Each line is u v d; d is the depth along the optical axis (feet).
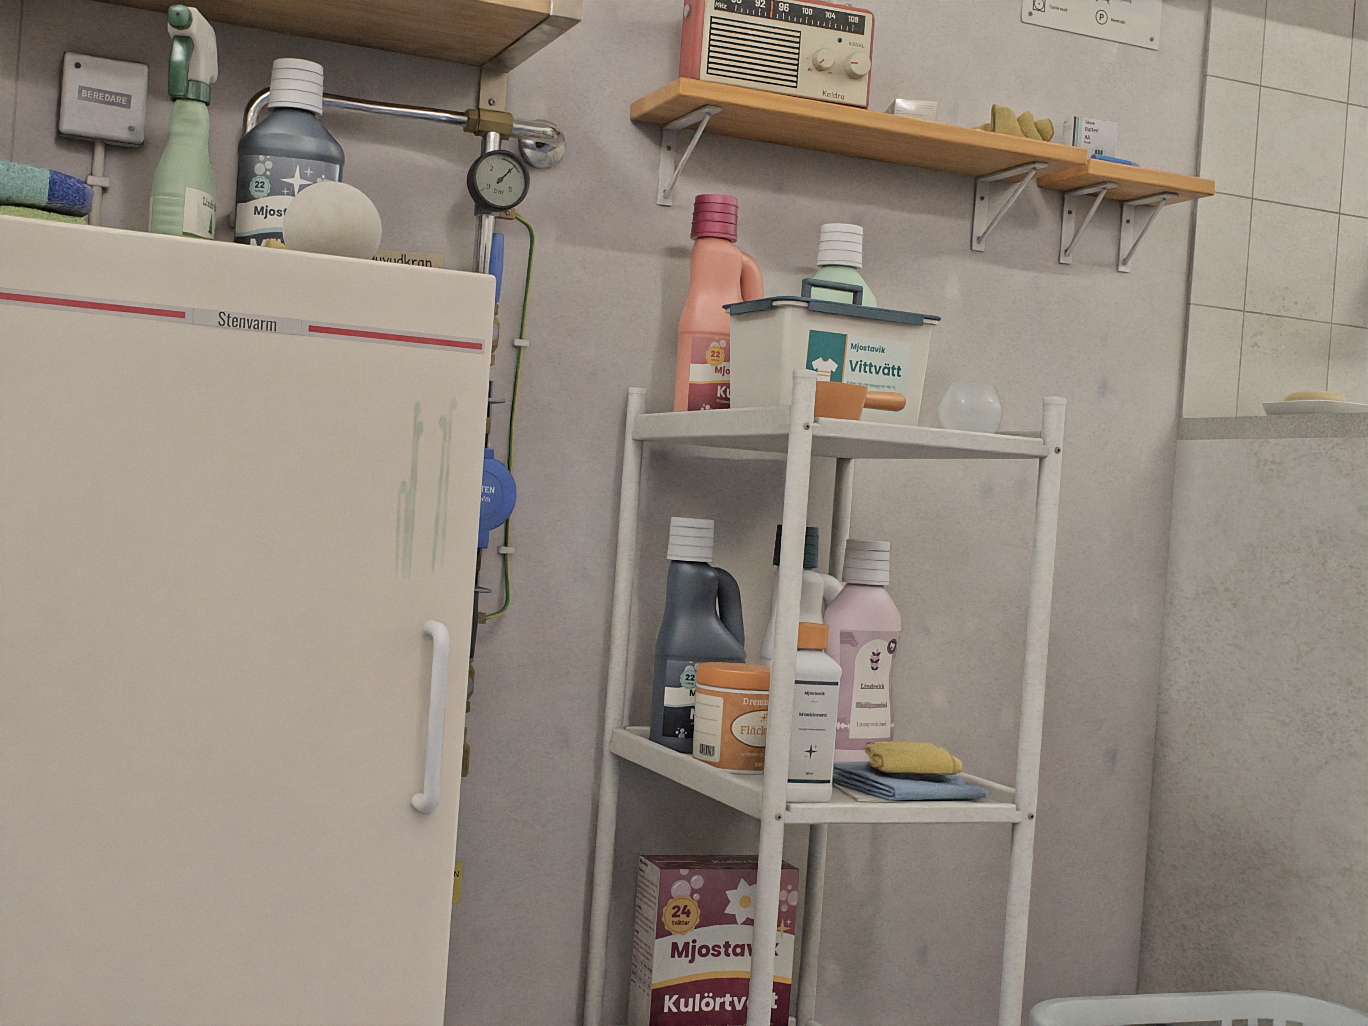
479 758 6.302
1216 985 7.010
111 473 3.646
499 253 5.861
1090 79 7.230
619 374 6.464
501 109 6.241
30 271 3.572
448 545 3.932
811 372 5.071
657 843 6.585
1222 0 7.447
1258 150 7.547
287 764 3.808
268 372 3.765
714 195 6.113
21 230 3.562
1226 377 7.520
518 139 6.279
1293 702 6.712
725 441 5.926
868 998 6.962
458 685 3.952
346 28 5.819
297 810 3.820
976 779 5.695
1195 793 7.202
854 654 5.983
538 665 6.378
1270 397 7.617
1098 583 7.328
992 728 7.148
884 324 5.710
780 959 6.299
